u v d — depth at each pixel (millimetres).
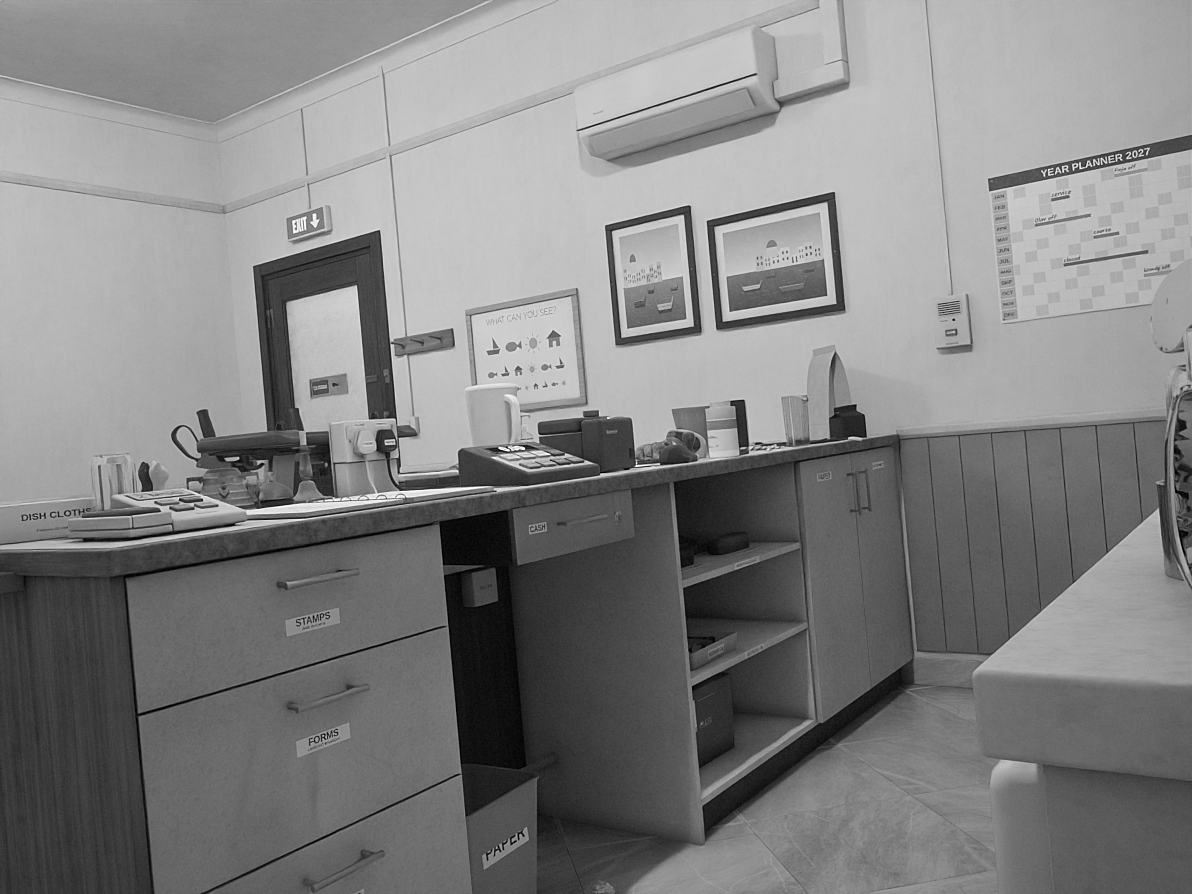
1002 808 434
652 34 4167
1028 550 3390
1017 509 3405
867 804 2560
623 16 4246
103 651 1282
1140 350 3169
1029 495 3380
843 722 3205
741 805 2630
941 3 3474
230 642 1395
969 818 2417
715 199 4033
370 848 1566
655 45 4161
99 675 1291
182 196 5757
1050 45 3277
